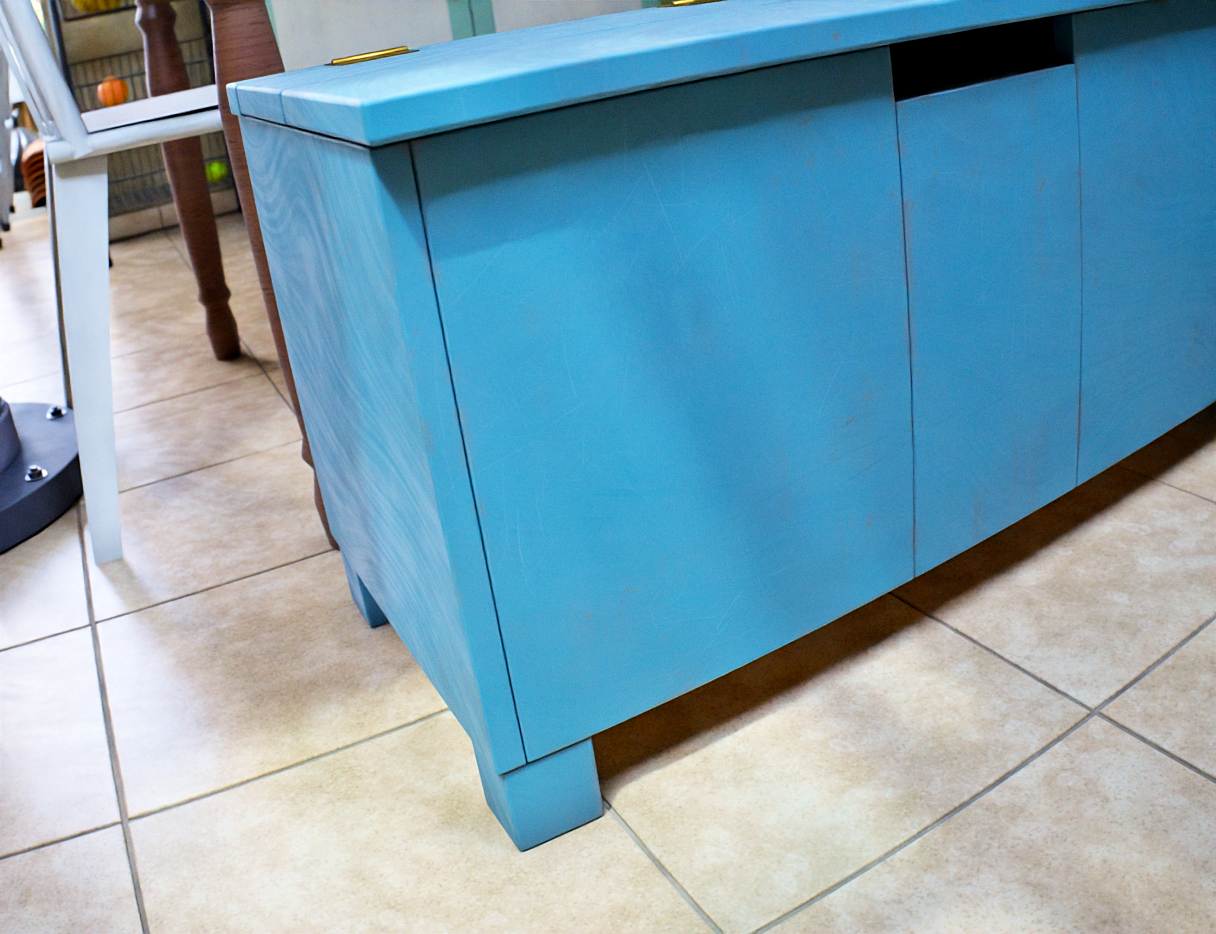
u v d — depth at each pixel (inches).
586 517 22.42
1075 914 18.55
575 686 23.15
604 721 23.71
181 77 60.37
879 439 25.85
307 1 99.59
